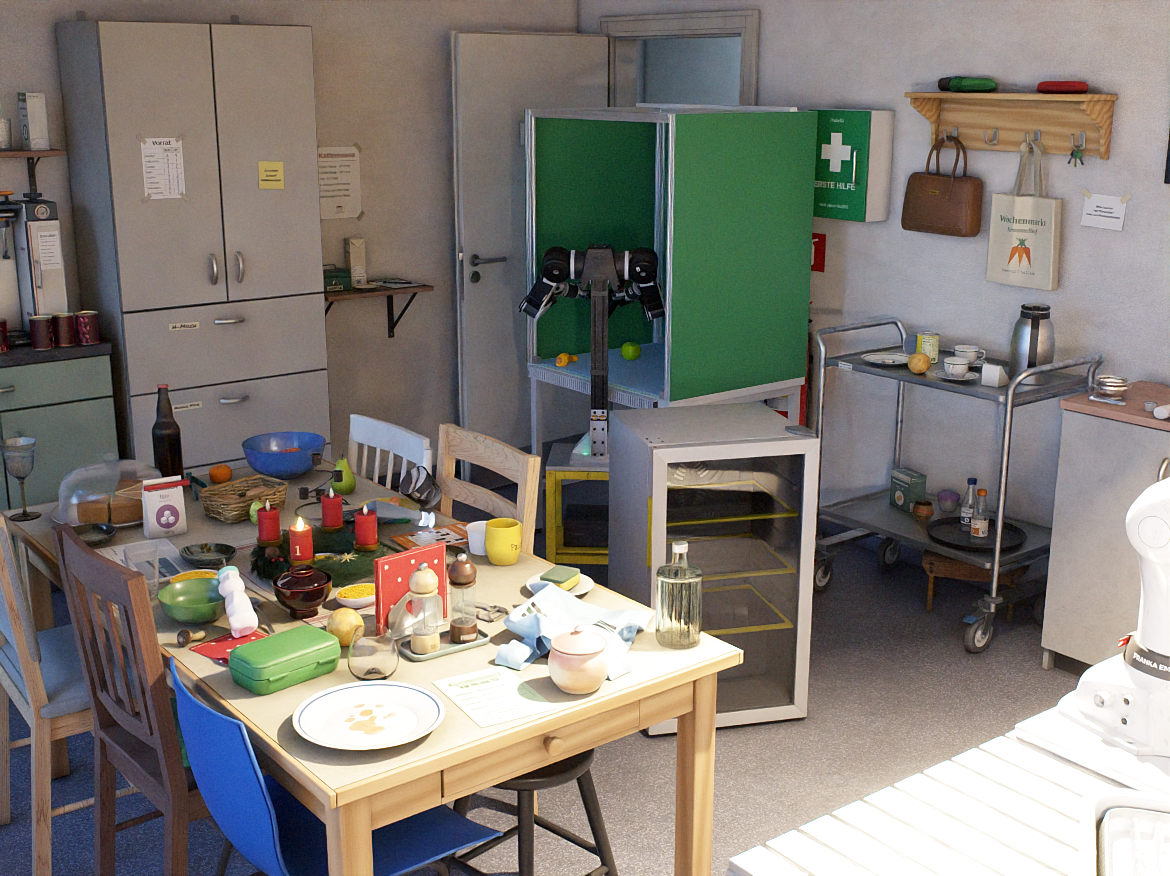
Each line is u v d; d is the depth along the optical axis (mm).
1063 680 4263
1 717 3370
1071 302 4563
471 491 3462
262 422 5282
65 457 4836
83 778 3659
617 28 6128
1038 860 1666
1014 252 4632
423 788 2298
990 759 1909
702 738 2697
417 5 5838
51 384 4754
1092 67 4373
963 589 5015
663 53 8159
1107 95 4279
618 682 2525
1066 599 4217
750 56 5516
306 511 3506
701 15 5690
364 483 3747
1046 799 1804
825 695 4157
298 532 2917
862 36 5076
